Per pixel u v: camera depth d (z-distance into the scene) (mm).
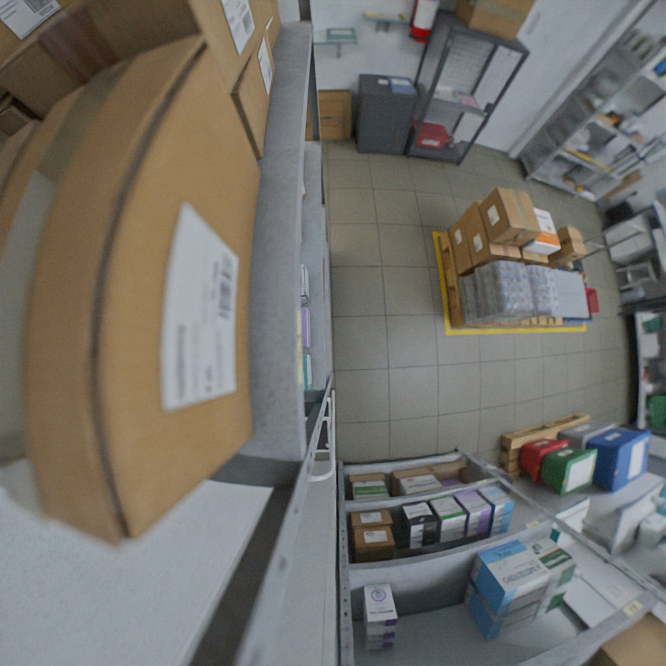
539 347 1601
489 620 371
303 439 199
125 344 61
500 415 1561
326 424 1113
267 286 193
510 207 886
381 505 993
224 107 102
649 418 1242
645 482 714
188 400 96
